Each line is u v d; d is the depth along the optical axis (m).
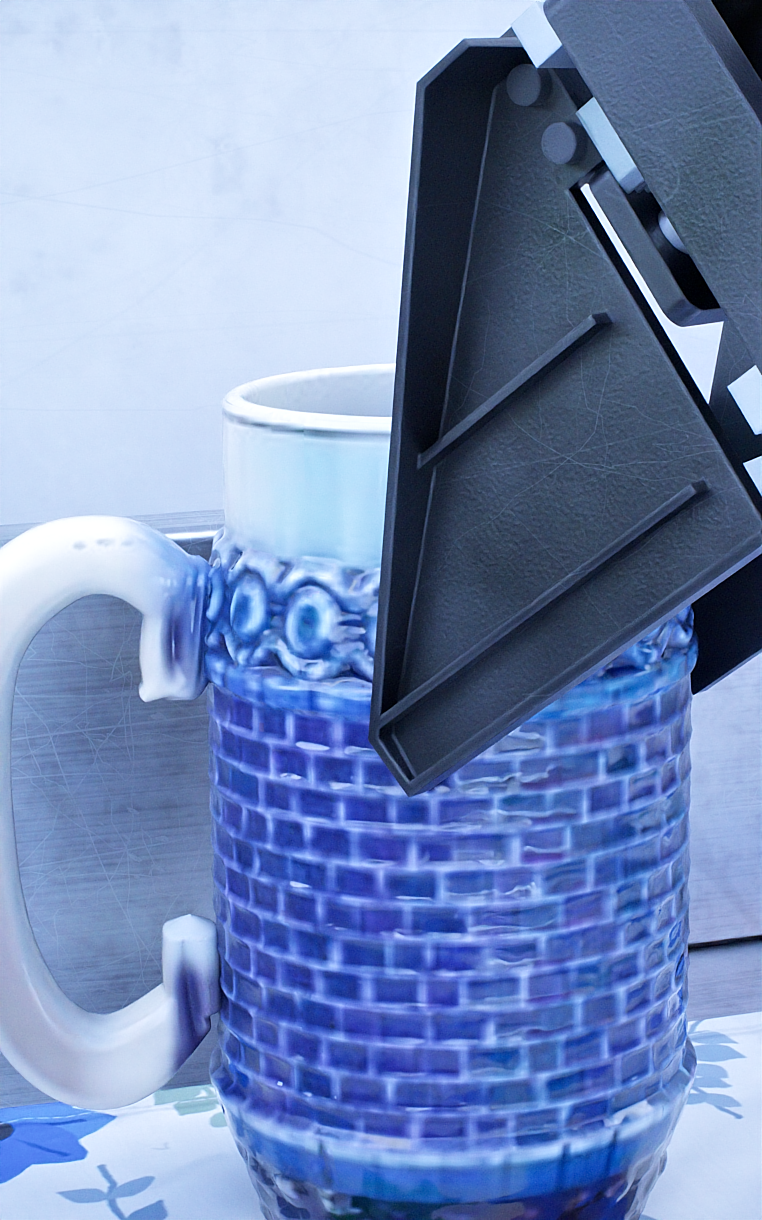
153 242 0.614
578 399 0.360
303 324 0.630
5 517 0.615
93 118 0.604
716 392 0.437
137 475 0.623
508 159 0.361
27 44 0.596
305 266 0.628
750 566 0.438
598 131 0.350
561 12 0.341
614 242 0.651
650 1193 0.456
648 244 0.348
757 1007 0.545
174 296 0.618
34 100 0.599
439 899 0.399
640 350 0.353
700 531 0.351
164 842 0.538
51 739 0.527
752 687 0.570
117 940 0.539
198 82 0.611
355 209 0.630
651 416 0.353
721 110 0.329
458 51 0.344
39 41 0.597
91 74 0.602
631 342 0.353
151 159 0.611
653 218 0.351
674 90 0.333
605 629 0.363
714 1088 0.501
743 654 0.442
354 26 0.622
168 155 0.612
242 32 0.613
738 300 0.332
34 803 0.529
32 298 0.608
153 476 0.625
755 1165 0.466
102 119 0.605
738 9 0.356
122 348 0.617
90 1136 0.484
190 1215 0.450
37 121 0.600
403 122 0.630
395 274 0.636
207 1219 0.449
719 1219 0.445
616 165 0.349
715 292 0.334
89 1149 0.478
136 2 0.603
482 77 0.355
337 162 0.626
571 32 0.340
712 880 0.577
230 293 0.623
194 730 0.535
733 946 0.582
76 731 0.528
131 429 0.621
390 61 0.626
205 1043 0.531
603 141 0.350
